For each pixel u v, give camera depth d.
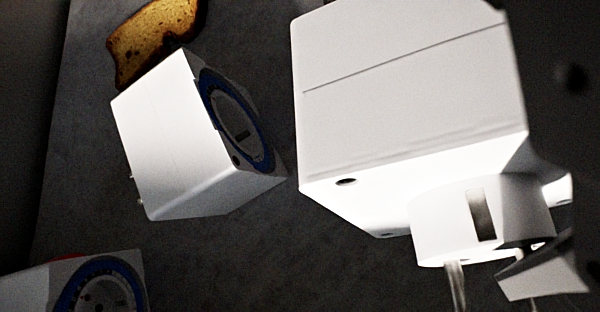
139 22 0.269
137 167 0.166
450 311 0.184
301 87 0.085
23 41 0.289
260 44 0.242
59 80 0.304
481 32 0.069
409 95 0.071
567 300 0.055
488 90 0.064
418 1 0.080
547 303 0.062
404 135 0.068
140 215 0.252
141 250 0.248
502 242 0.069
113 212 0.261
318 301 0.206
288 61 0.234
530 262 0.054
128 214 0.256
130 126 0.171
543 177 0.082
